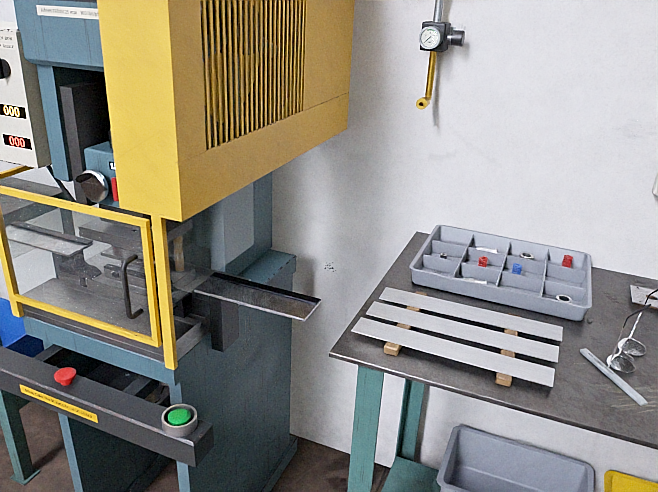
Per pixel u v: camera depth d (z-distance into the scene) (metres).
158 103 0.760
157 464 1.761
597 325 1.111
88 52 0.959
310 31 1.088
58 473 1.763
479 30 1.253
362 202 1.526
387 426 1.790
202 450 1.013
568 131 1.261
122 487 1.628
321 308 1.714
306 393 1.871
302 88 1.113
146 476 1.716
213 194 0.887
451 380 0.935
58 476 1.752
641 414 0.877
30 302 1.150
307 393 1.869
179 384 1.148
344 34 1.249
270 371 1.574
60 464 1.796
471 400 1.631
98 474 1.513
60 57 0.986
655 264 1.295
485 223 1.416
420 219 1.480
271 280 1.433
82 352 1.185
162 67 0.736
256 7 0.891
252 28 0.893
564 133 1.265
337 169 1.518
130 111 0.783
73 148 1.097
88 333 1.152
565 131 1.263
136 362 1.127
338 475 1.816
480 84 1.295
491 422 1.633
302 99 1.122
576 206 1.315
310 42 1.098
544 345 1.010
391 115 1.404
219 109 0.855
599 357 1.012
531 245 1.363
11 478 1.727
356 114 1.439
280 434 1.752
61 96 1.059
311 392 1.861
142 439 1.032
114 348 1.138
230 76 0.864
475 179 1.384
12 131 1.088
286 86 1.044
